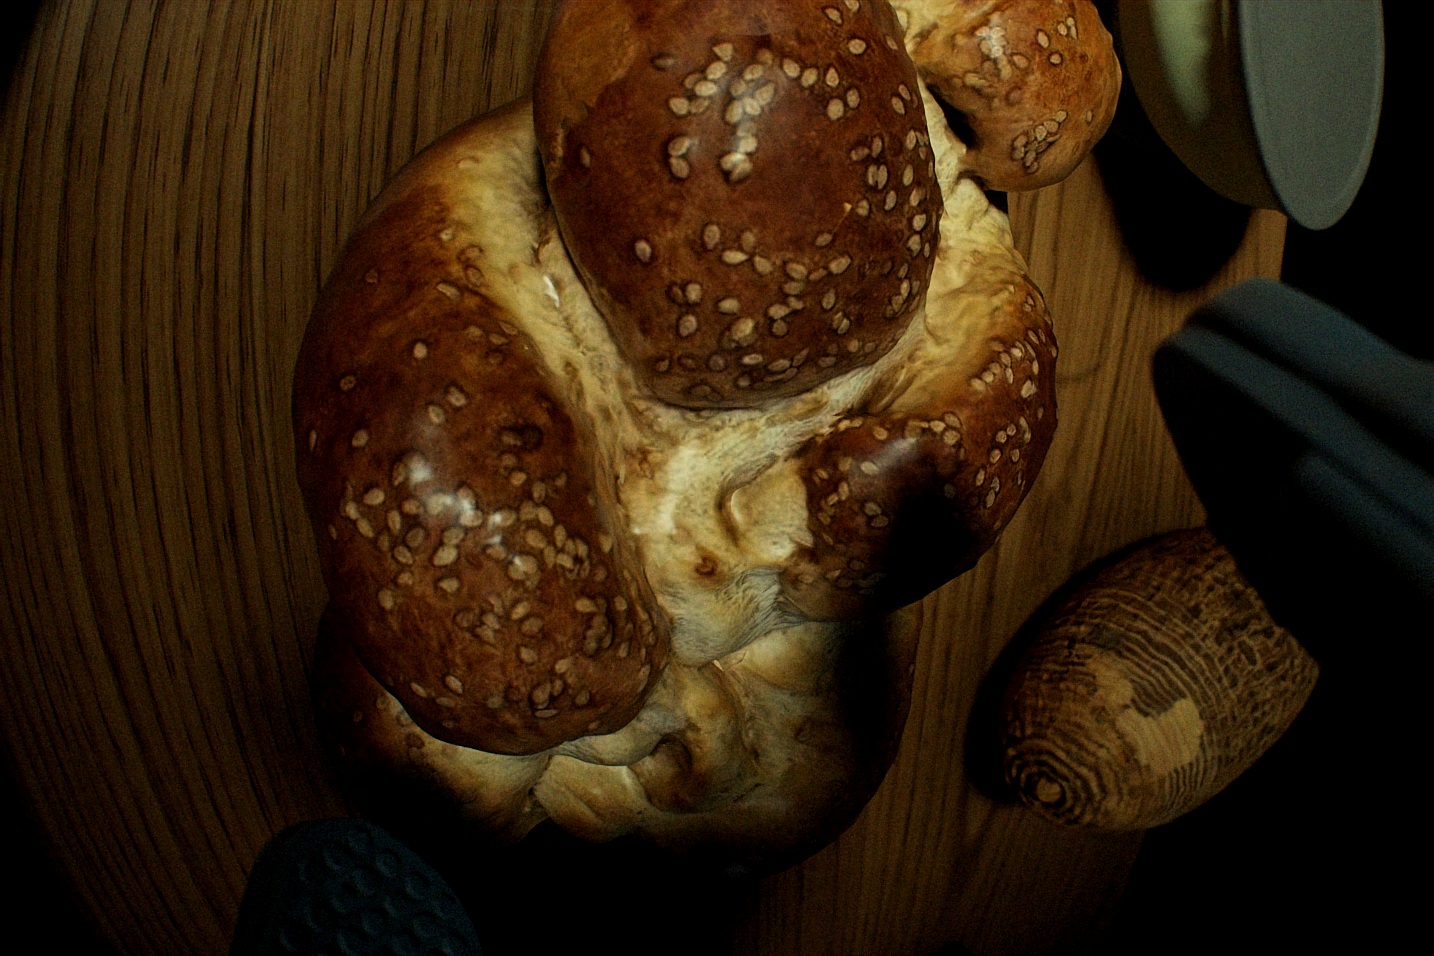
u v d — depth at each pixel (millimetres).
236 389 116
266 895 56
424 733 117
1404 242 2496
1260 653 257
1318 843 3886
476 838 132
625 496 125
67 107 78
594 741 125
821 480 130
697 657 139
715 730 143
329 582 94
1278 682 260
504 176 115
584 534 103
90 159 85
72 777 96
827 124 102
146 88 89
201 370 111
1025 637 304
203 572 117
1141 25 208
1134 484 328
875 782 174
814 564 136
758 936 252
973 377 138
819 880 264
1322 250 3231
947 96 143
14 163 73
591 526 105
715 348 110
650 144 98
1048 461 283
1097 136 160
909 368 142
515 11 133
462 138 115
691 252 103
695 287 104
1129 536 337
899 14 135
